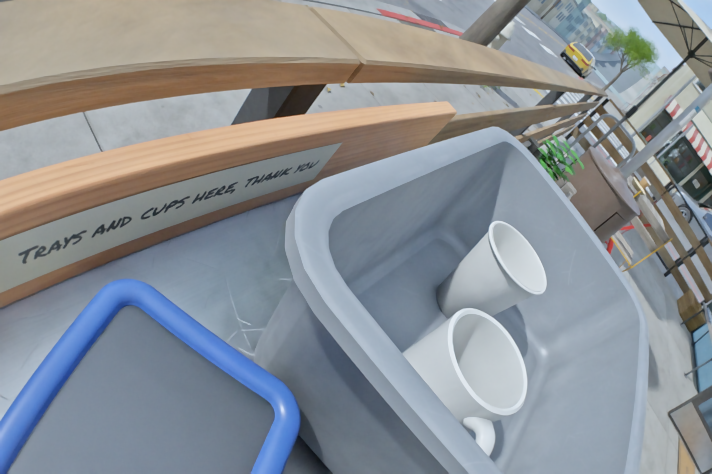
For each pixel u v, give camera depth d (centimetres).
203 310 30.4
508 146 48.4
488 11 436.1
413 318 42.8
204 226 34.7
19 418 13.7
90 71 23.5
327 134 36.4
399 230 39.4
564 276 50.0
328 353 22.3
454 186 44.3
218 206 33.2
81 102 24.7
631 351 39.8
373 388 21.3
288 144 33.0
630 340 41.9
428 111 51.8
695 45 336.2
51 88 21.5
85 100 24.9
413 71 60.5
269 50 37.8
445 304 45.5
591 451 30.3
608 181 191.3
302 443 28.8
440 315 45.5
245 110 56.5
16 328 20.6
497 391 32.9
